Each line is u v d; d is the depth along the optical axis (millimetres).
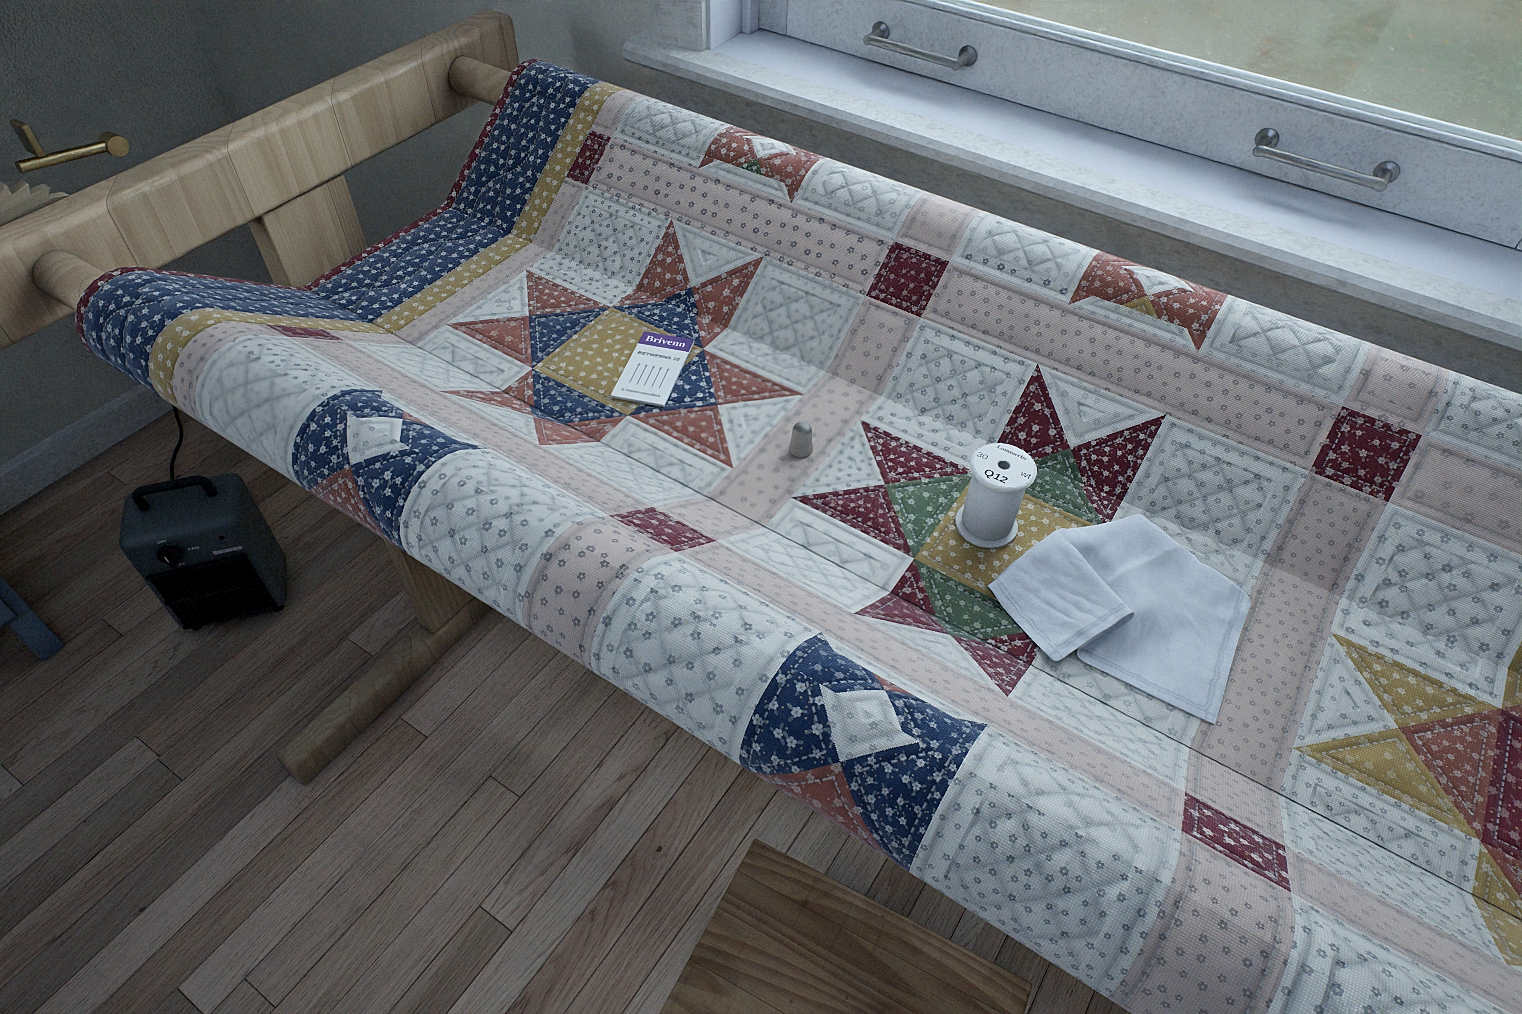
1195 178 872
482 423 673
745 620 515
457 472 582
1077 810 446
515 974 1171
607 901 1231
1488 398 645
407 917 1214
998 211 949
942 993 1080
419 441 601
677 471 715
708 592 530
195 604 1445
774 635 509
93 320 699
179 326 673
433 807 1311
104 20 1475
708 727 503
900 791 458
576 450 694
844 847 1284
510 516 560
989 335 758
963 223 782
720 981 1084
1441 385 654
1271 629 628
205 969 1168
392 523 588
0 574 1564
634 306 850
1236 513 677
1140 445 707
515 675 1453
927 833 452
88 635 1488
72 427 1694
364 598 1544
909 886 1250
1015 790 451
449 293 859
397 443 598
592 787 1334
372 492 591
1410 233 816
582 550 543
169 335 671
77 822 1289
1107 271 739
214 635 1494
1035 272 754
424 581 1361
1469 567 628
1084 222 905
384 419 614
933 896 1242
